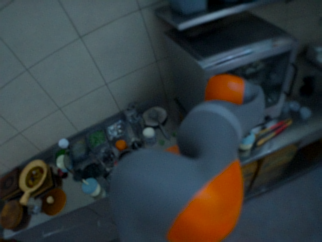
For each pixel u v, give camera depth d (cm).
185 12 64.9
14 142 127.0
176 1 72.4
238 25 66.1
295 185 143.2
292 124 85.2
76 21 75.1
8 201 142.3
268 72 72.1
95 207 120.5
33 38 77.1
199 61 64.9
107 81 105.6
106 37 84.3
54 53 85.9
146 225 32.1
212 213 26.0
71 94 107.9
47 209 121.1
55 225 130.4
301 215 132.5
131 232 37.4
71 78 99.6
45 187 128.4
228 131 34.5
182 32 76.9
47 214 120.8
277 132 85.6
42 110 112.3
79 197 117.6
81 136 130.8
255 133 92.6
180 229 27.8
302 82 90.3
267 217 145.2
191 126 38.0
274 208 145.1
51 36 78.5
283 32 55.4
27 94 101.1
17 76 91.0
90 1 68.6
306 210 131.8
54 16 71.1
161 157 30.7
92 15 74.1
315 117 80.3
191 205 26.5
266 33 58.5
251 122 40.8
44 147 137.5
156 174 29.0
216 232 26.5
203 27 73.4
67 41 82.3
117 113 124.2
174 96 122.4
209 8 60.9
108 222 144.2
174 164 29.3
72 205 117.3
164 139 111.1
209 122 35.7
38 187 124.7
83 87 105.8
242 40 61.6
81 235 155.2
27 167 133.7
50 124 122.3
